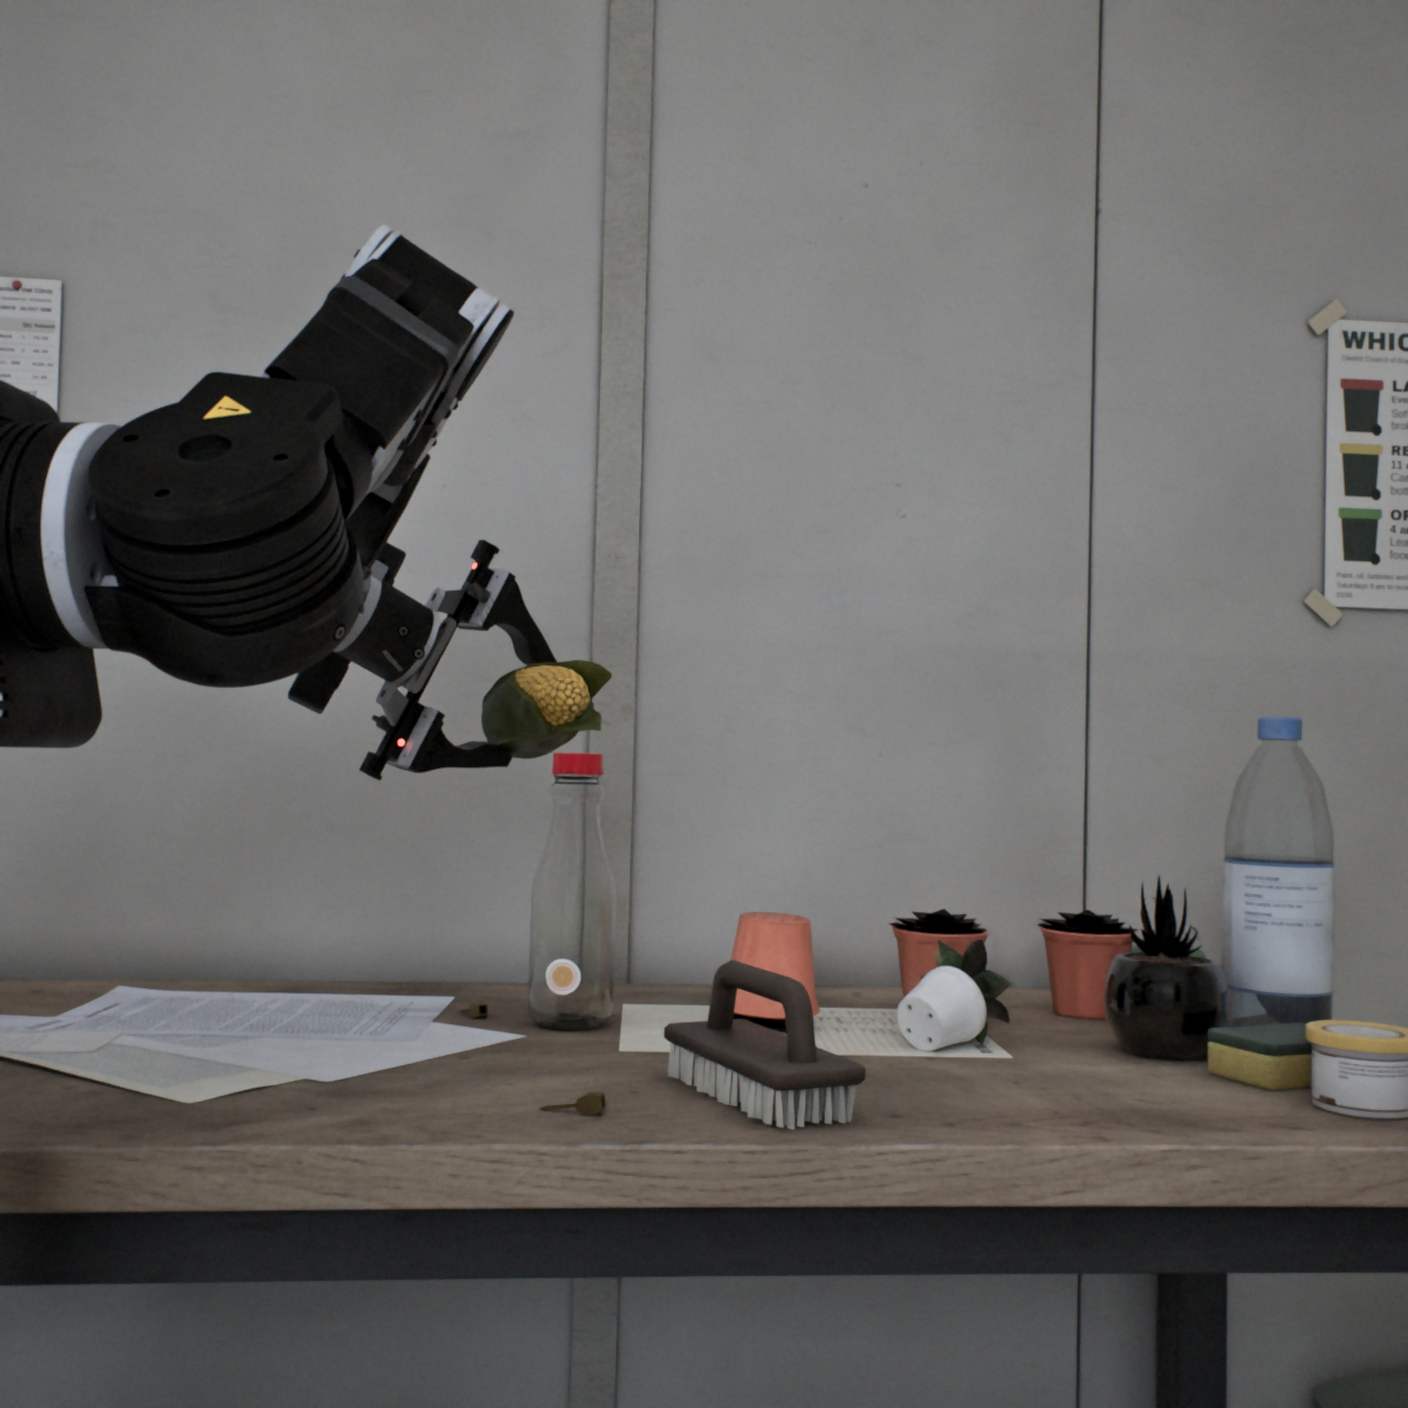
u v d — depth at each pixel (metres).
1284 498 1.550
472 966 1.449
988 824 1.506
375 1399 1.426
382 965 1.441
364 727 1.447
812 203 1.510
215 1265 0.862
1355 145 1.571
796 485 1.498
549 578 1.470
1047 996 1.443
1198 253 1.549
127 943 1.418
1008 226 1.530
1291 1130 0.933
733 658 1.486
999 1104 0.981
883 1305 1.479
